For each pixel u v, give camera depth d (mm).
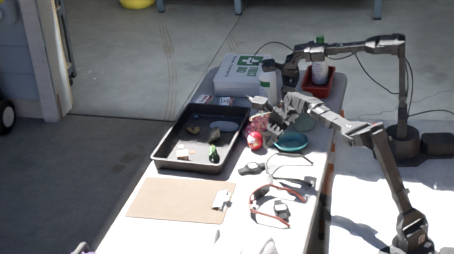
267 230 2222
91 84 4894
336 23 5563
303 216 2272
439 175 2540
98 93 4770
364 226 2319
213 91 3054
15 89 4435
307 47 2557
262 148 2635
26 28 4171
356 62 4943
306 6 5914
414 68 4809
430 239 2117
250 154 2606
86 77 4994
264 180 2457
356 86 4635
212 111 2855
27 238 3473
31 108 4498
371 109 4364
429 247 2087
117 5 6204
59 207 3679
